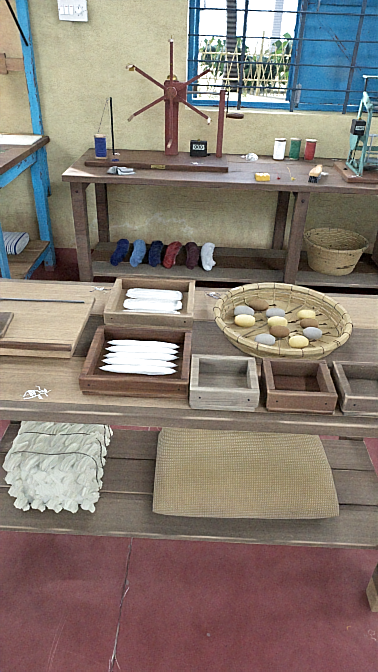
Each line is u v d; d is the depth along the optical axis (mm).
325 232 2825
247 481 1237
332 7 2563
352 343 1162
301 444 1303
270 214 2950
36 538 1458
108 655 1193
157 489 1266
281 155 2612
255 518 1313
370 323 1246
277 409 934
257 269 2696
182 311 1243
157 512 1264
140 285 1327
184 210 2955
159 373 1003
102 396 964
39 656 1186
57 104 2656
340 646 1229
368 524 1309
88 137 2744
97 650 1202
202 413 931
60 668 1166
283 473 1245
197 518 1307
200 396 922
